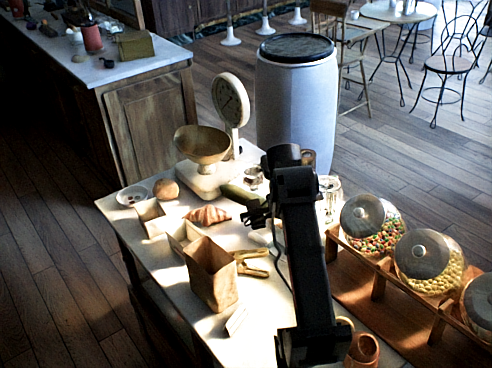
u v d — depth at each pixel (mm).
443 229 2624
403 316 1084
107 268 2543
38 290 2443
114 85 2460
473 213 2719
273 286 1200
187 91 2741
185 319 1140
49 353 2119
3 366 2079
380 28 3274
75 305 2342
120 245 1664
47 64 3126
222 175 1545
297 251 654
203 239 1160
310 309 627
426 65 3416
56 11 3602
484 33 5133
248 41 5488
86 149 3398
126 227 1433
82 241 2740
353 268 1217
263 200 942
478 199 2821
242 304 1113
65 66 2586
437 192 2903
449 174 3051
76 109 3342
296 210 678
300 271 646
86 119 2846
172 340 1598
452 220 2681
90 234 2788
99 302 2348
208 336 1087
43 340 2180
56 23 3320
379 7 3727
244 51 5217
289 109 2498
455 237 2565
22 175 3381
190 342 1583
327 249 1196
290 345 624
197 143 1595
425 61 3479
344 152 3354
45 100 3800
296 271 646
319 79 2426
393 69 4529
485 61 4544
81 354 2104
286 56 2369
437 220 2690
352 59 3327
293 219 673
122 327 2212
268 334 1081
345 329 614
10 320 2291
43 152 3638
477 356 988
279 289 1190
